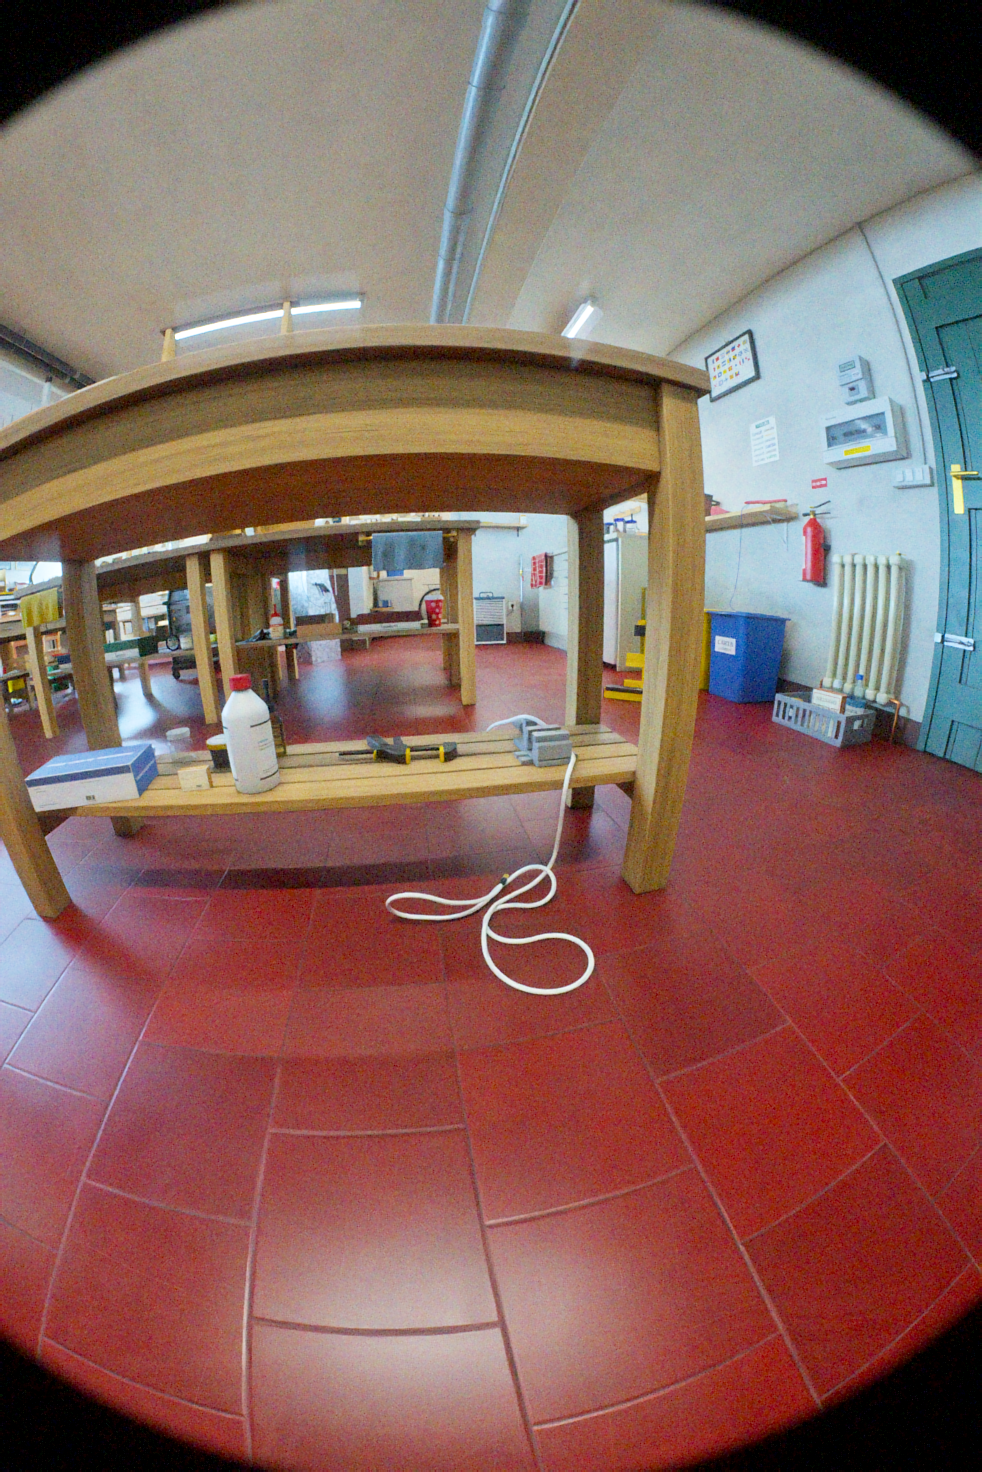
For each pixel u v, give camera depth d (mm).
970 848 544
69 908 542
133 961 467
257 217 871
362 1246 184
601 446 452
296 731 1591
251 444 395
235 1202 200
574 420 438
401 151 650
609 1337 93
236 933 561
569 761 676
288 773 666
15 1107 186
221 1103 300
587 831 848
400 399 406
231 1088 320
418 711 1823
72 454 342
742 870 667
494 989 483
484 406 421
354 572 4200
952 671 948
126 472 371
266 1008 436
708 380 410
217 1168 228
